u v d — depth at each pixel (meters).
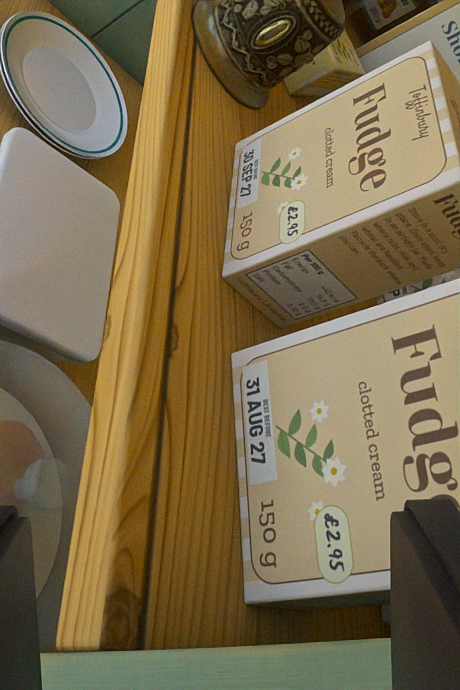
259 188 0.355
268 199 0.344
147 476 0.243
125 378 0.259
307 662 0.156
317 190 0.323
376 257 0.306
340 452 0.255
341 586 0.233
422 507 0.082
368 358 0.265
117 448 0.241
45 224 0.644
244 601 0.255
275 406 0.283
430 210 0.281
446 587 0.067
